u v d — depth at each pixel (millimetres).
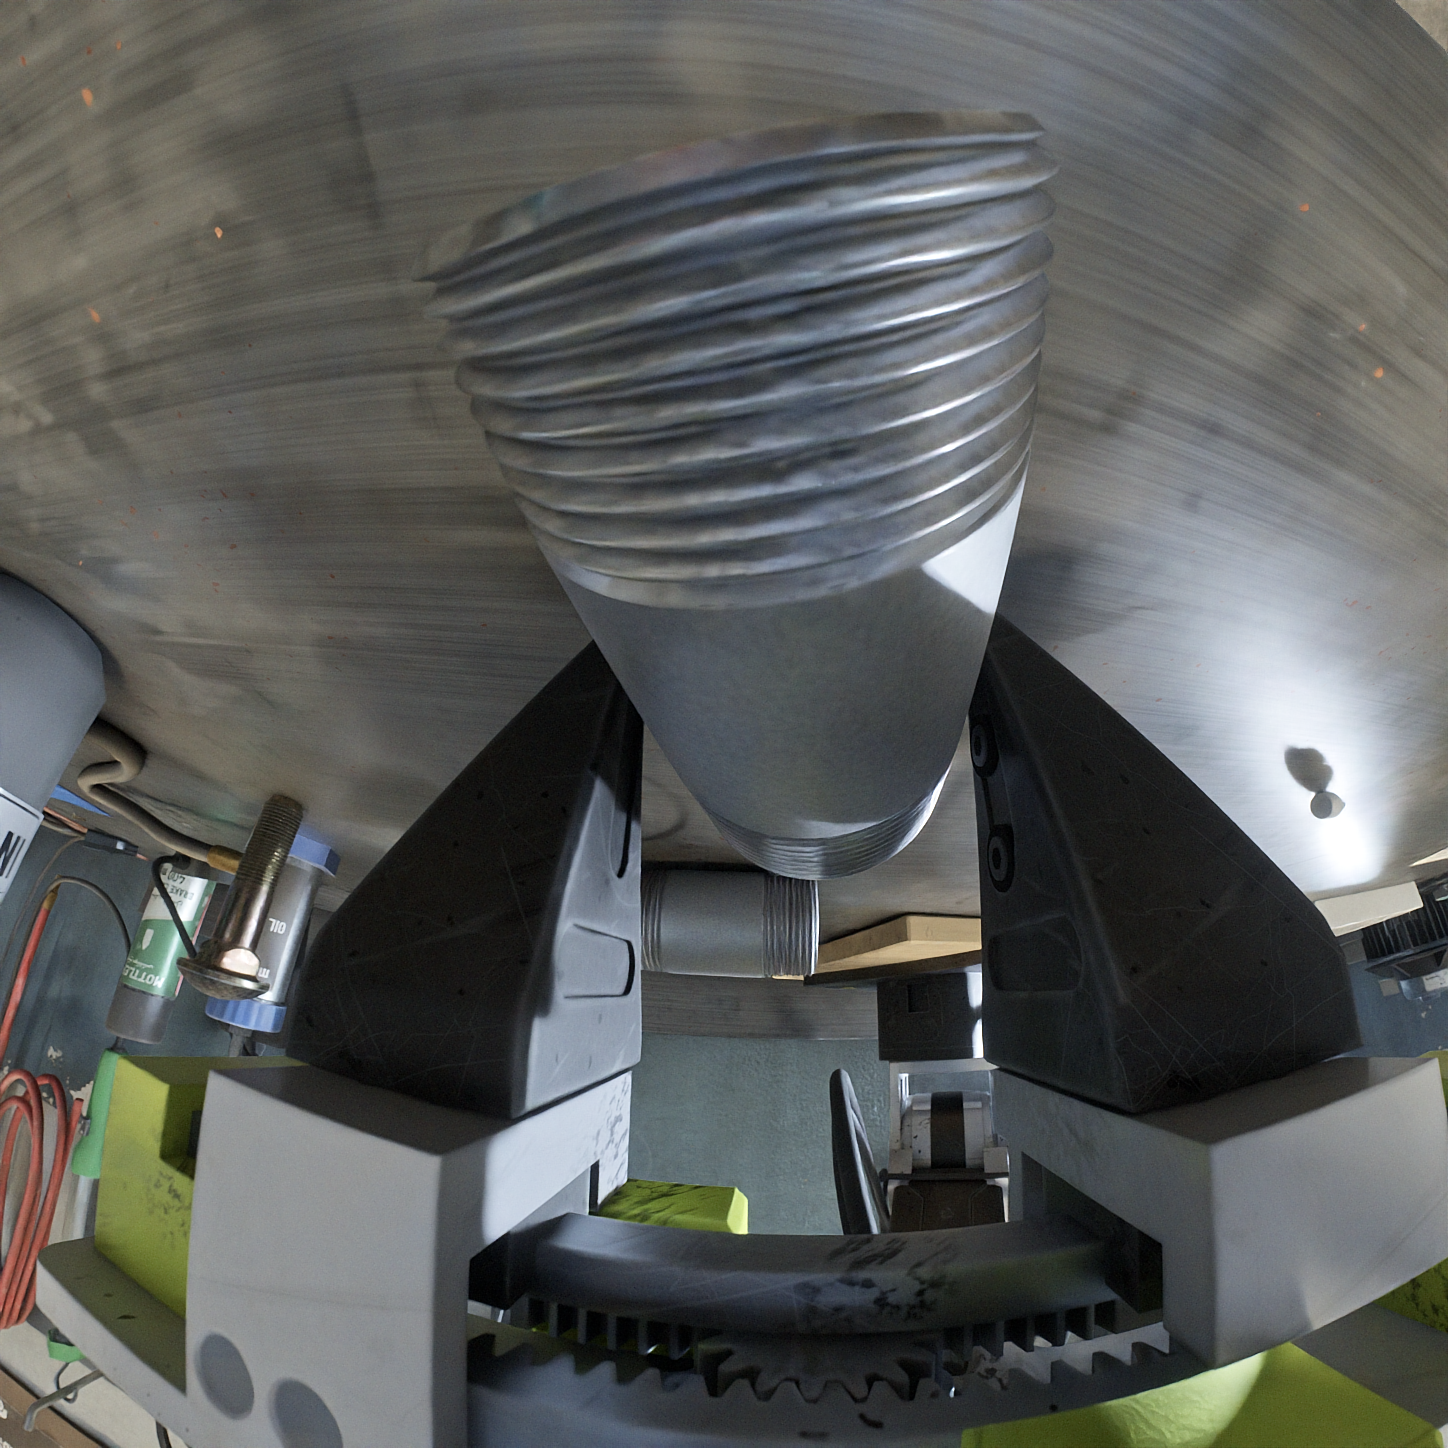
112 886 465
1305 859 224
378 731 131
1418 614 71
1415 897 341
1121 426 55
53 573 76
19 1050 315
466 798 52
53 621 82
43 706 79
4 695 69
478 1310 318
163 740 150
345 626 94
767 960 185
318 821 209
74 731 92
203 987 133
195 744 150
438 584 85
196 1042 398
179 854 285
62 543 69
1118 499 64
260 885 165
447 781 156
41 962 383
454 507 72
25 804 75
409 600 88
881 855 71
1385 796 151
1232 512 62
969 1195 221
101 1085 289
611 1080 51
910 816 64
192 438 56
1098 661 94
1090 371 50
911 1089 479
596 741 57
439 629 95
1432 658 81
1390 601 70
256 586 84
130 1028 310
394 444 62
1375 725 107
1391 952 422
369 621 93
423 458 64
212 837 280
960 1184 230
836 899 250
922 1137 272
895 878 218
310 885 238
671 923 187
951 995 313
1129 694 103
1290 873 250
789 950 184
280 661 105
